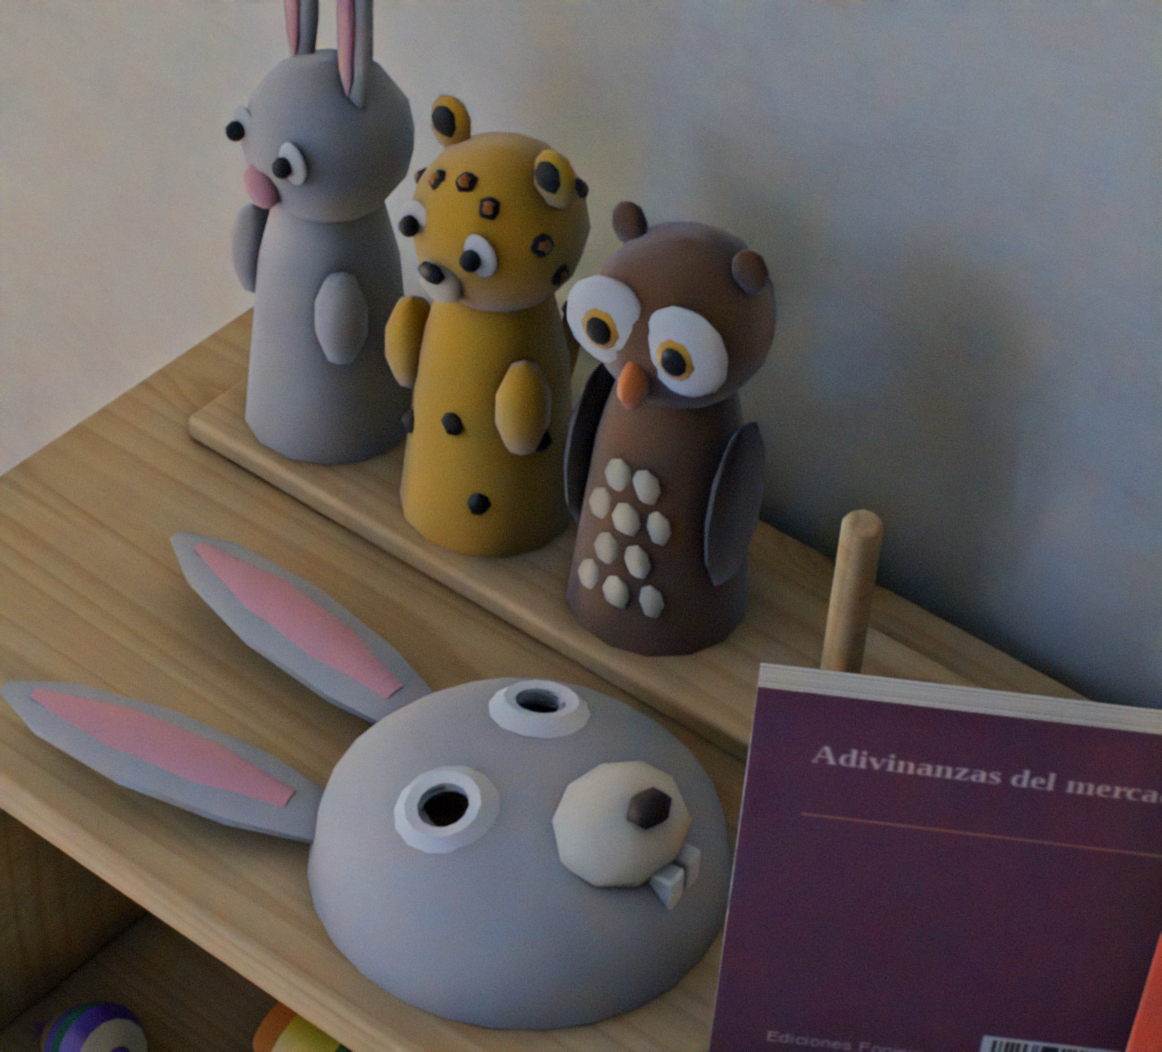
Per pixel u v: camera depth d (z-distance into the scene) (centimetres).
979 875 107.1
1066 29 116.6
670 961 119.3
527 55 137.7
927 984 111.6
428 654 133.9
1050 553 132.7
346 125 129.4
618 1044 117.9
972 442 132.2
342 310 134.0
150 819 126.0
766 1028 114.6
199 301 165.4
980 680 133.7
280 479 141.1
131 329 171.4
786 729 103.4
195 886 123.3
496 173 125.0
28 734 129.5
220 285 163.3
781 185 131.5
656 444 125.6
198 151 158.2
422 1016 118.6
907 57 122.8
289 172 129.6
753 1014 114.2
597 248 141.7
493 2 137.3
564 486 136.5
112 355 174.1
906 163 126.0
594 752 121.5
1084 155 119.4
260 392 140.5
